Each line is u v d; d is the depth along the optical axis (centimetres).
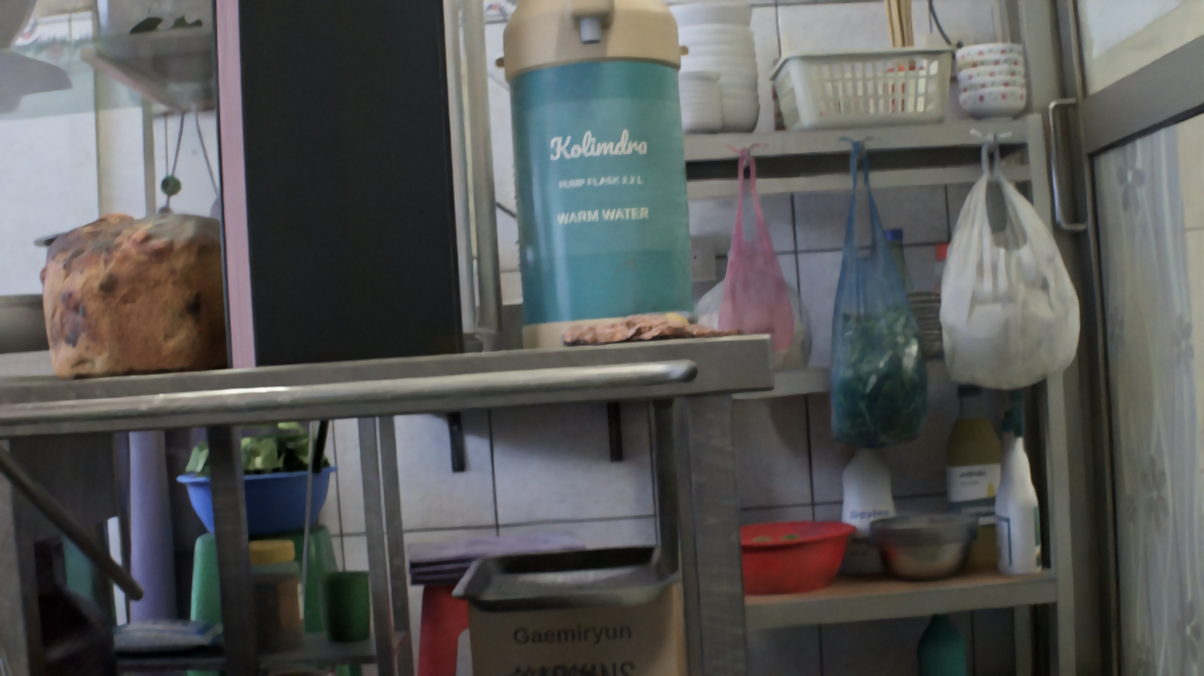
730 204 241.8
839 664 241.2
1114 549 220.8
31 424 69.5
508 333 171.9
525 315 123.8
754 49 227.2
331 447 241.4
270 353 74.3
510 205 241.8
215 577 209.4
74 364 82.0
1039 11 226.7
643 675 145.2
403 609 199.7
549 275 120.3
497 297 149.5
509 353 69.0
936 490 241.5
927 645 224.3
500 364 68.9
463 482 241.4
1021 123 210.0
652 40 120.4
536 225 121.0
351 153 78.8
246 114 73.8
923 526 213.2
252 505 206.7
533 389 64.7
